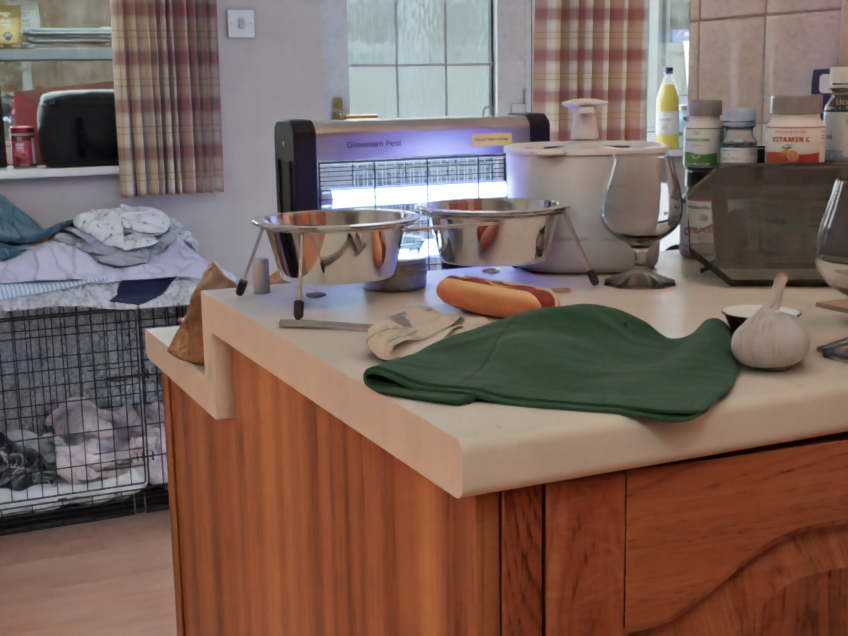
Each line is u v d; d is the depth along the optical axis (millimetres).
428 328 1026
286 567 1214
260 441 1257
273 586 1264
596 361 920
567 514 831
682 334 1073
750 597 903
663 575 868
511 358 915
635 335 1013
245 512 1338
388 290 1315
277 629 1265
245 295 1310
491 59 4407
